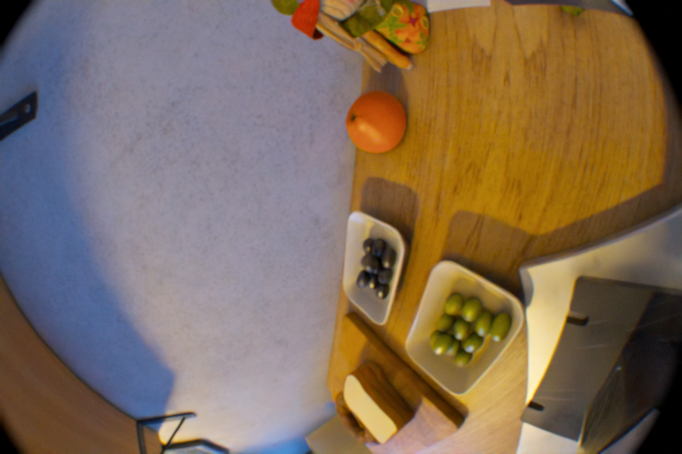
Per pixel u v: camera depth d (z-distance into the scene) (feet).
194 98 0.451
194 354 0.828
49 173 0.234
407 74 0.506
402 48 0.434
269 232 0.788
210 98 0.477
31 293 0.232
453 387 0.464
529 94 0.245
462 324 0.453
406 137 0.587
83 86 0.214
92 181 0.358
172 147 0.481
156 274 0.598
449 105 0.432
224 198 0.641
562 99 0.182
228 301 0.817
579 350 0.167
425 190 0.576
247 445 1.858
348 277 0.890
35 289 0.249
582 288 0.182
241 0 0.345
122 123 0.356
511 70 0.256
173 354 0.759
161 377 0.762
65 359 0.369
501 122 0.330
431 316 0.569
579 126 0.170
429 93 0.470
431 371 0.537
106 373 0.548
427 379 0.659
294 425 2.133
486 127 0.367
